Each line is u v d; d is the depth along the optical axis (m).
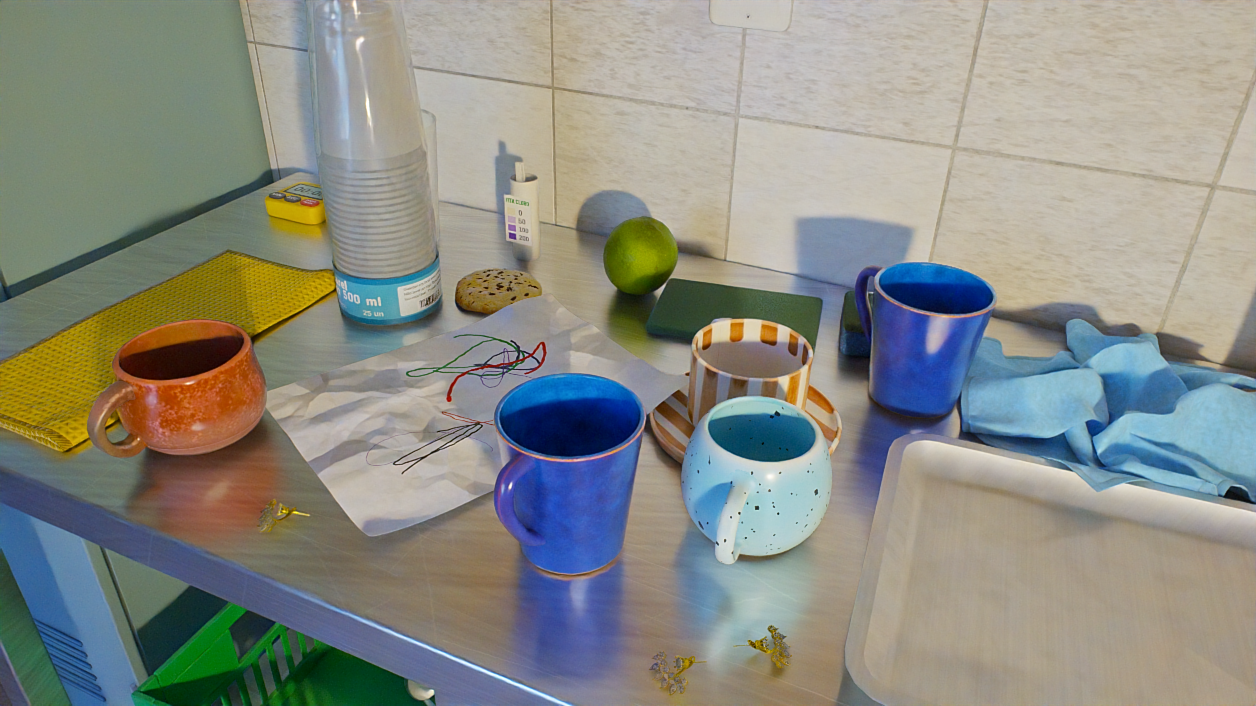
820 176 0.873
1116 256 0.794
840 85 0.825
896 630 0.527
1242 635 0.530
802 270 0.927
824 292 0.894
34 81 0.877
